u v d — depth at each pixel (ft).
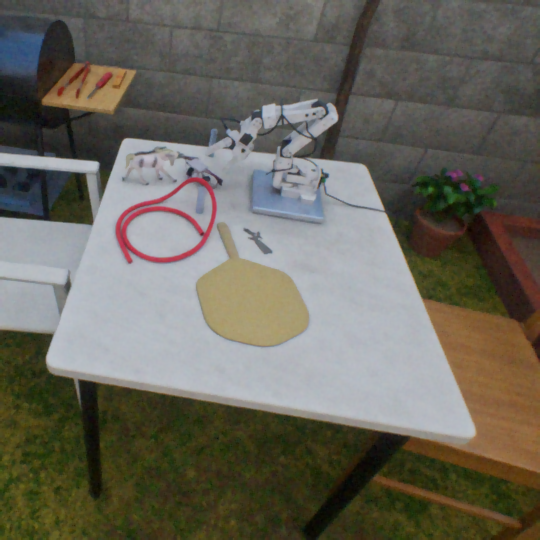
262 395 2.438
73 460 4.378
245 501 4.146
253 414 4.776
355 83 6.200
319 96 6.427
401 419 2.356
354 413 2.374
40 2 6.542
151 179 3.945
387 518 4.072
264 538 3.931
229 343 2.683
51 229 4.731
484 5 5.313
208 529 3.971
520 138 6.137
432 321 3.946
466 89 5.918
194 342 2.682
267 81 6.468
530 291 5.645
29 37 4.838
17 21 5.005
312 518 3.798
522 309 5.639
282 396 2.436
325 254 3.285
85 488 4.194
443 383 2.521
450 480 4.330
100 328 2.741
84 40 6.744
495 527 4.040
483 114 6.059
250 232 3.432
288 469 4.367
